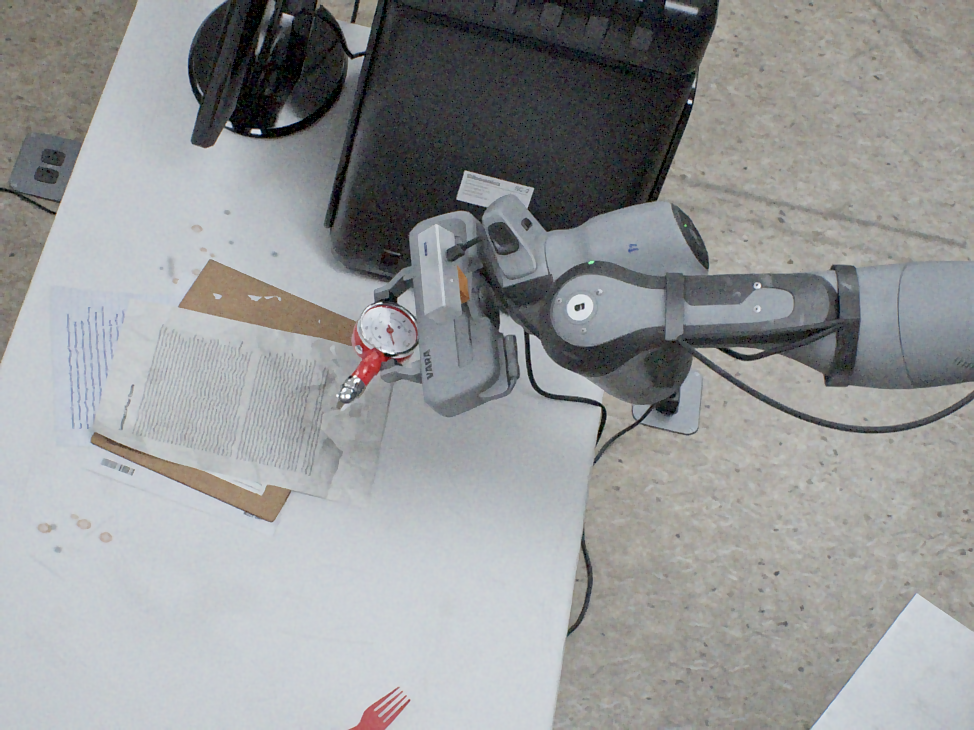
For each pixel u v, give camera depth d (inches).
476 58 95.16
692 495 134.77
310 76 113.26
